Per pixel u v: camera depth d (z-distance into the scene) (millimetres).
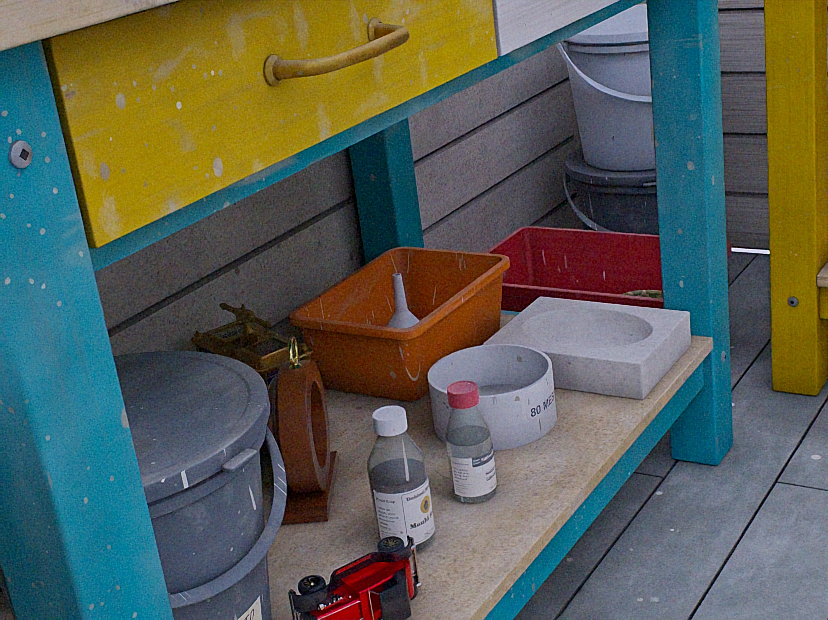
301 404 1350
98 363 753
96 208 740
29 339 707
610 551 1617
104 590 775
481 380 1611
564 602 1528
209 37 808
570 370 1596
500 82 2317
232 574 1061
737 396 1970
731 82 2431
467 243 2270
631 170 2272
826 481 1709
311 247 1876
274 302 1814
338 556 1314
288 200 1818
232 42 827
